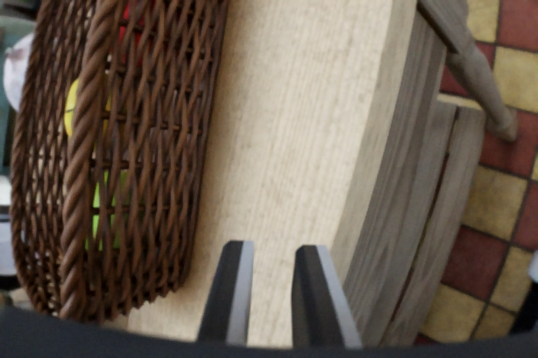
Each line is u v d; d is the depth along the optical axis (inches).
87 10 12.04
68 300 6.33
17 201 11.80
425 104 10.22
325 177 7.01
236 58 8.91
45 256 11.63
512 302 28.26
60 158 12.58
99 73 6.10
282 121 7.80
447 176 27.57
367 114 6.52
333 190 6.88
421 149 10.86
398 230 11.31
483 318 30.06
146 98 7.41
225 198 8.91
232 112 8.89
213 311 2.77
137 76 7.10
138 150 7.53
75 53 12.31
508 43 29.18
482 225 31.07
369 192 7.32
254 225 8.21
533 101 27.76
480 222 31.23
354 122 6.63
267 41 8.22
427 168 28.78
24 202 11.97
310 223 7.20
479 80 14.29
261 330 7.93
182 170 8.73
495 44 30.24
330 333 2.56
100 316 7.34
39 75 11.62
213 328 2.54
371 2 6.40
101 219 6.76
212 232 9.19
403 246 29.89
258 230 8.13
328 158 6.99
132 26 6.52
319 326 2.66
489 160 30.87
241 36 8.84
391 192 10.04
